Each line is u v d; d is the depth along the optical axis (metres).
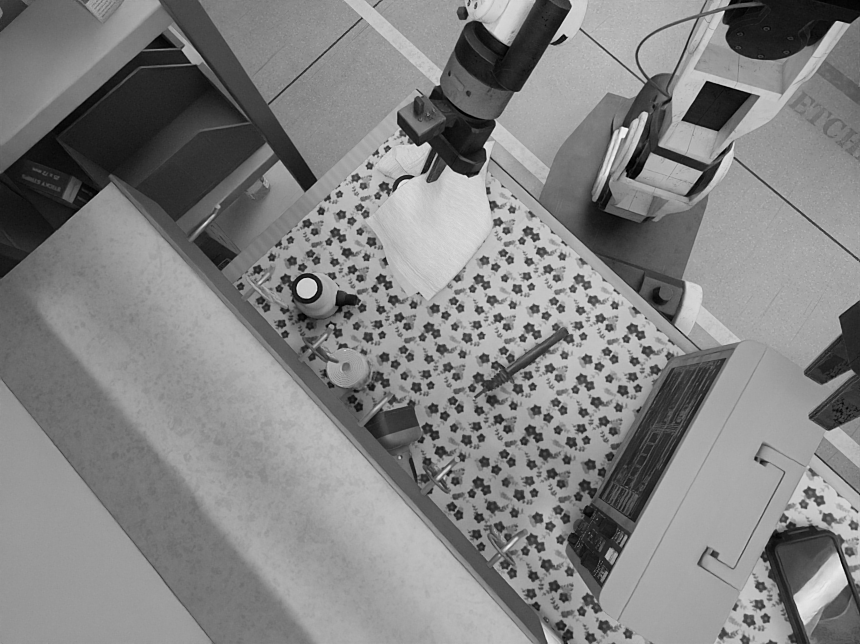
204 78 0.919
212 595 0.460
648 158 1.024
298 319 0.831
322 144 1.807
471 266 0.826
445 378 0.802
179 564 0.465
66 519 0.433
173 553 0.467
